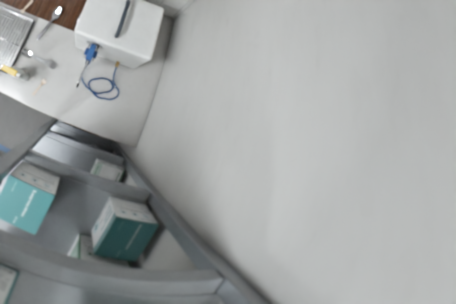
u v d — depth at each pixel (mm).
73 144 819
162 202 368
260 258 78
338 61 132
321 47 172
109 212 371
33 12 1066
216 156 320
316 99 152
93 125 851
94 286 106
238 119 314
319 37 180
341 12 142
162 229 315
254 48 351
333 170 74
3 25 1016
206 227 211
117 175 707
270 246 81
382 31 68
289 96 209
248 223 141
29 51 983
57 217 413
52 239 380
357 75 94
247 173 215
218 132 357
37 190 359
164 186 436
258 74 310
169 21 1030
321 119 129
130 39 725
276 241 80
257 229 119
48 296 98
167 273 116
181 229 238
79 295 99
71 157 796
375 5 81
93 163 782
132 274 119
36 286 106
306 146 133
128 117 859
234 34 451
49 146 817
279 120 209
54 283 109
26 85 926
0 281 92
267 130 225
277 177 152
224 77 430
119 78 930
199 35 670
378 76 63
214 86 458
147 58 700
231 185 232
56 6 1076
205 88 499
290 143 164
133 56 731
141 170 631
